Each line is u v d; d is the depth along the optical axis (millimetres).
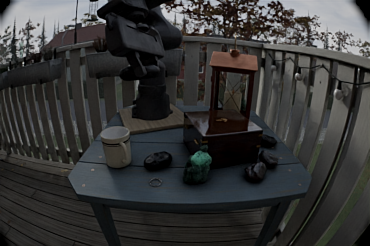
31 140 1504
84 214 1141
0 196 1017
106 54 1011
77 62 1223
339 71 468
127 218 1164
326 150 558
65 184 1393
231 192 434
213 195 427
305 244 560
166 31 695
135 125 749
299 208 687
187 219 1190
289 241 697
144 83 757
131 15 351
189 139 591
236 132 497
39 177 1406
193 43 1177
